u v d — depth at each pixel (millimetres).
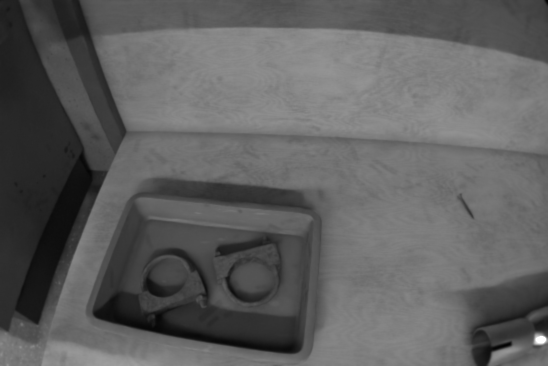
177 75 581
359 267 501
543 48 443
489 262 491
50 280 673
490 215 544
